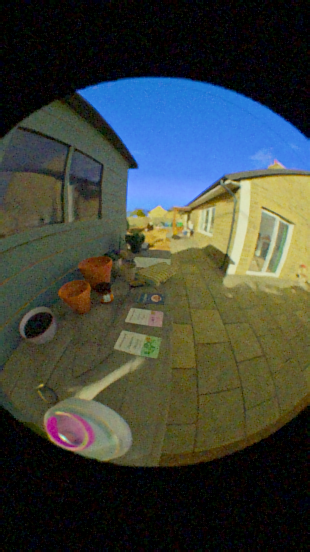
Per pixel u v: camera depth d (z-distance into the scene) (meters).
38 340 0.174
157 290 0.548
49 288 0.367
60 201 1.103
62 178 0.918
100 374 0.186
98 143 0.337
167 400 0.136
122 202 0.998
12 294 0.186
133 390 0.159
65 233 0.428
